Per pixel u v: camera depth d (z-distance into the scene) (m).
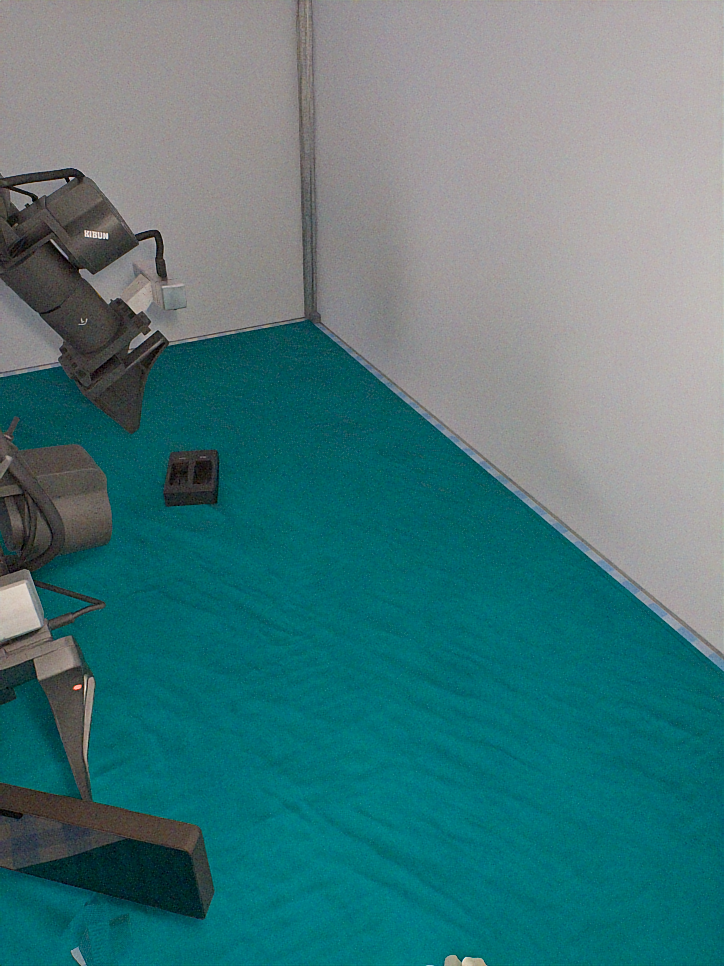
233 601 0.644
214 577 0.670
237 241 1.100
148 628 0.612
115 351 0.613
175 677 0.568
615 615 0.645
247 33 0.931
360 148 0.930
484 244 0.748
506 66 0.642
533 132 0.635
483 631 0.622
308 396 0.992
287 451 0.866
